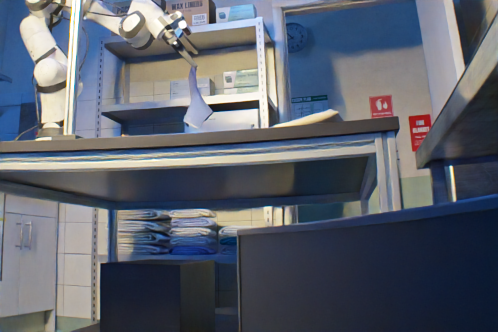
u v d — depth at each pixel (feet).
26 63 12.911
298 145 3.367
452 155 4.135
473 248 0.899
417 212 1.075
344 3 11.329
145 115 11.152
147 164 3.575
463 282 0.910
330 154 3.295
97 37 12.584
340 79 15.095
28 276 9.774
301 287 1.609
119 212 9.818
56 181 5.635
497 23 1.655
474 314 0.864
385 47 15.030
